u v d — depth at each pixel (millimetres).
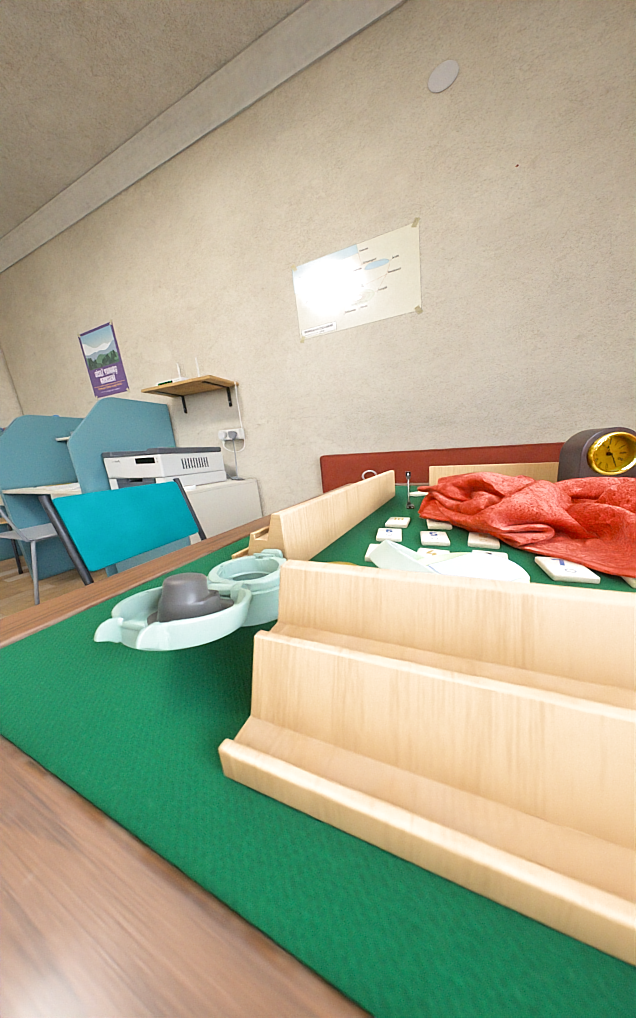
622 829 70
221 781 96
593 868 66
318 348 1277
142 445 1567
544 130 849
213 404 1582
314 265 1193
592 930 59
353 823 78
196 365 1517
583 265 889
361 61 971
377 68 959
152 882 72
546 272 926
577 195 857
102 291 1688
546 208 889
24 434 1736
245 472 1617
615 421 953
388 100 969
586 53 783
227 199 1265
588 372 948
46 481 1832
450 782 84
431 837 70
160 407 1661
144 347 1672
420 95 935
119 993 57
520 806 77
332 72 1008
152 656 159
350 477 1310
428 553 270
